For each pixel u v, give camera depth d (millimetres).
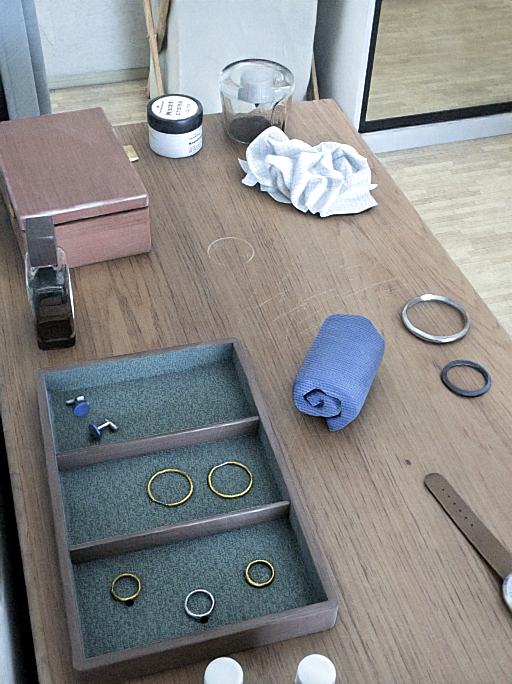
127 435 694
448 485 674
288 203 938
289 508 635
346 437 709
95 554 608
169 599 594
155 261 859
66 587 573
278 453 658
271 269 857
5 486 875
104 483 660
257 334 791
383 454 697
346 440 706
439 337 787
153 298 820
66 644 575
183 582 603
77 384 727
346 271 859
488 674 571
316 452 696
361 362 703
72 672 562
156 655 547
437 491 670
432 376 761
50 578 608
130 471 669
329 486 673
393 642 584
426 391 748
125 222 834
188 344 738
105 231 832
